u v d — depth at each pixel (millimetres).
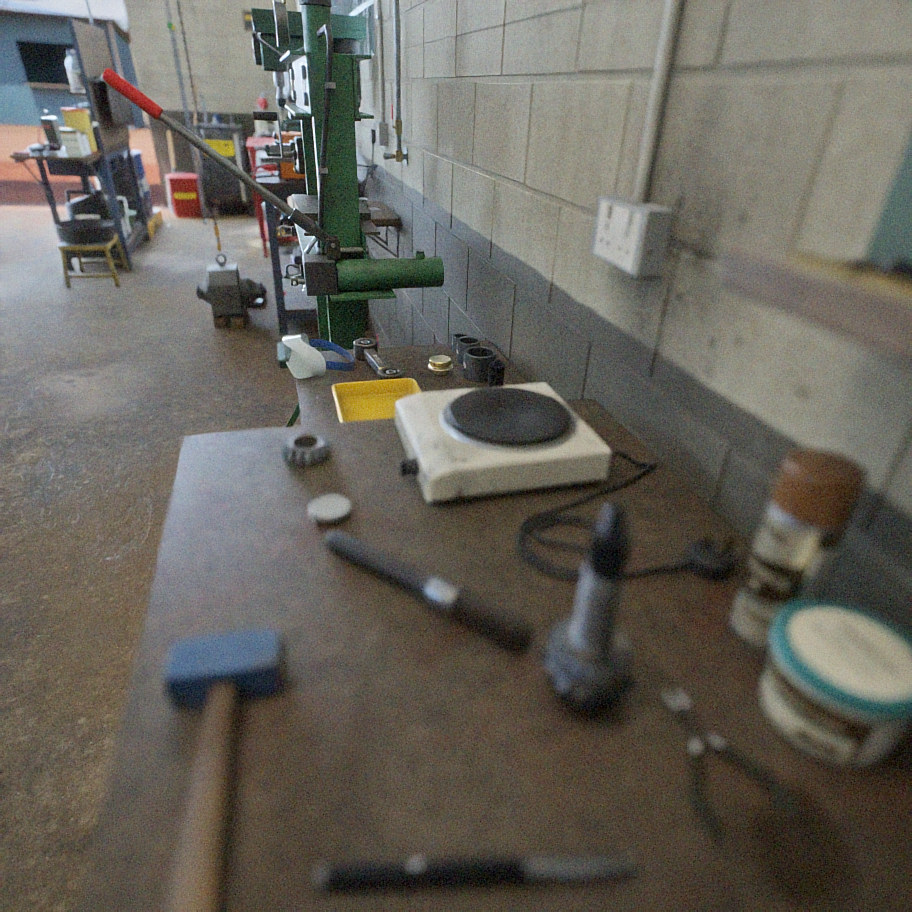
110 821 470
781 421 714
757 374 743
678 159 846
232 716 520
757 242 723
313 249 1878
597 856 457
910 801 503
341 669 593
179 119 7473
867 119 581
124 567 2050
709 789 504
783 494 567
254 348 3789
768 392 729
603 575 492
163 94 7325
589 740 537
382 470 906
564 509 829
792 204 671
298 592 682
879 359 592
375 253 3519
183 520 789
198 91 7392
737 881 447
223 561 723
